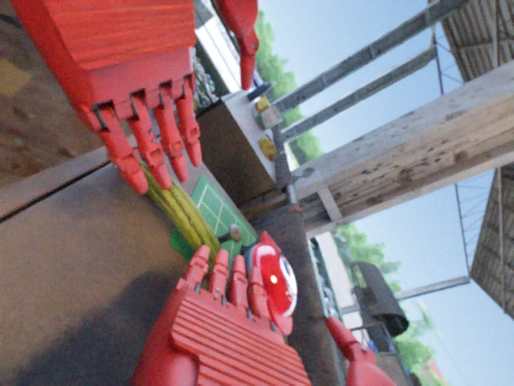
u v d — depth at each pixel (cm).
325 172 136.4
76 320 14.2
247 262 30.5
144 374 6.8
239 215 45.7
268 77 4590.0
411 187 135.5
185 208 24.1
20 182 15.0
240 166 92.7
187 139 18.0
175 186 24.5
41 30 7.8
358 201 150.2
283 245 65.0
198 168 38.5
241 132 84.9
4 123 92.0
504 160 119.7
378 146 127.1
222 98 80.1
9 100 97.6
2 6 114.4
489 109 106.7
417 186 133.6
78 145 118.0
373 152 124.8
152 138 14.8
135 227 21.4
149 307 19.0
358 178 141.0
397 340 2790.7
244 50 15.6
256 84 203.8
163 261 22.6
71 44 8.1
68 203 16.9
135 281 18.9
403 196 135.0
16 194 14.5
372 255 4069.2
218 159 91.5
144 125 13.7
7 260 12.6
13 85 101.7
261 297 16.9
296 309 46.6
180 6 10.8
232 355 8.1
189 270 14.8
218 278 15.8
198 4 220.3
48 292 13.6
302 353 39.1
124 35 9.4
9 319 11.7
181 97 15.7
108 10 8.5
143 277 19.8
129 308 17.5
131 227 21.0
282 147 148.5
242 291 16.1
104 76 9.8
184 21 11.4
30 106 104.6
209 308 10.1
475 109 107.0
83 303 14.9
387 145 122.8
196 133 18.5
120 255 18.8
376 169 137.0
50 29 7.8
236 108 93.8
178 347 7.3
